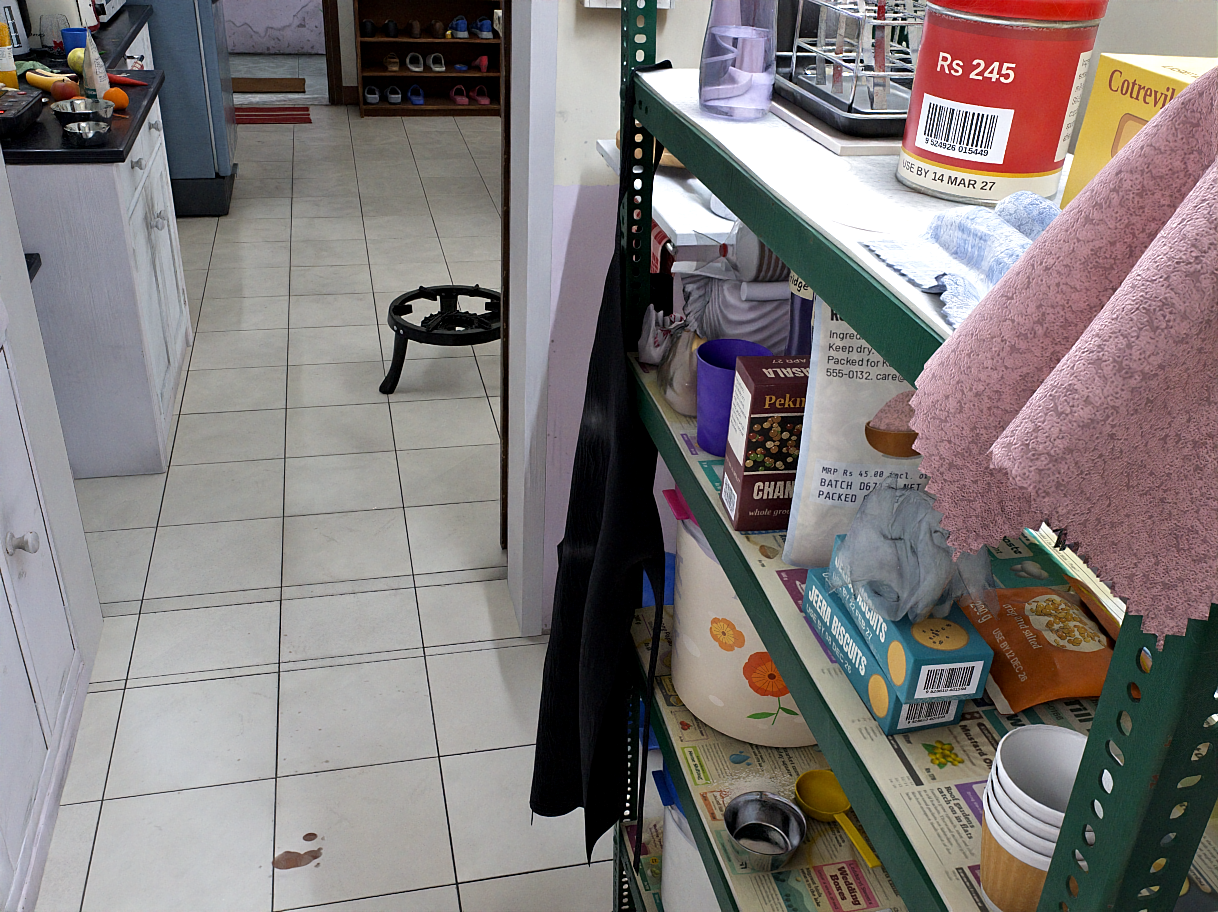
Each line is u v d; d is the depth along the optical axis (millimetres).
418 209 5047
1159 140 364
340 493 2949
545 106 1915
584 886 1909
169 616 2475
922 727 792
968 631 765
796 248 766
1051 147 784
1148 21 948
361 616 2509
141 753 2119
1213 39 880
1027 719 810
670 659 1442
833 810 1231
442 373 3604
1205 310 326
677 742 1310
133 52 4006
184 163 4661
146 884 1867
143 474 2980
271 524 2807
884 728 788
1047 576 968
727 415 1090
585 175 1993
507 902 1873
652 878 1643
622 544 1279
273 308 3988
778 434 959
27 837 1820
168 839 1949
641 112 1118
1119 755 783
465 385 3538
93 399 2843
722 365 1135
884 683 784
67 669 2141
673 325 1276
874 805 744
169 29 4403
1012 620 862
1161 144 364
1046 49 744
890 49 1008
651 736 2173
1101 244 380
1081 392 337
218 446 3128
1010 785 611
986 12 740
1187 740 448
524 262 2076
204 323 3845
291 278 4246
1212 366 338
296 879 1891
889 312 643
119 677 2297
